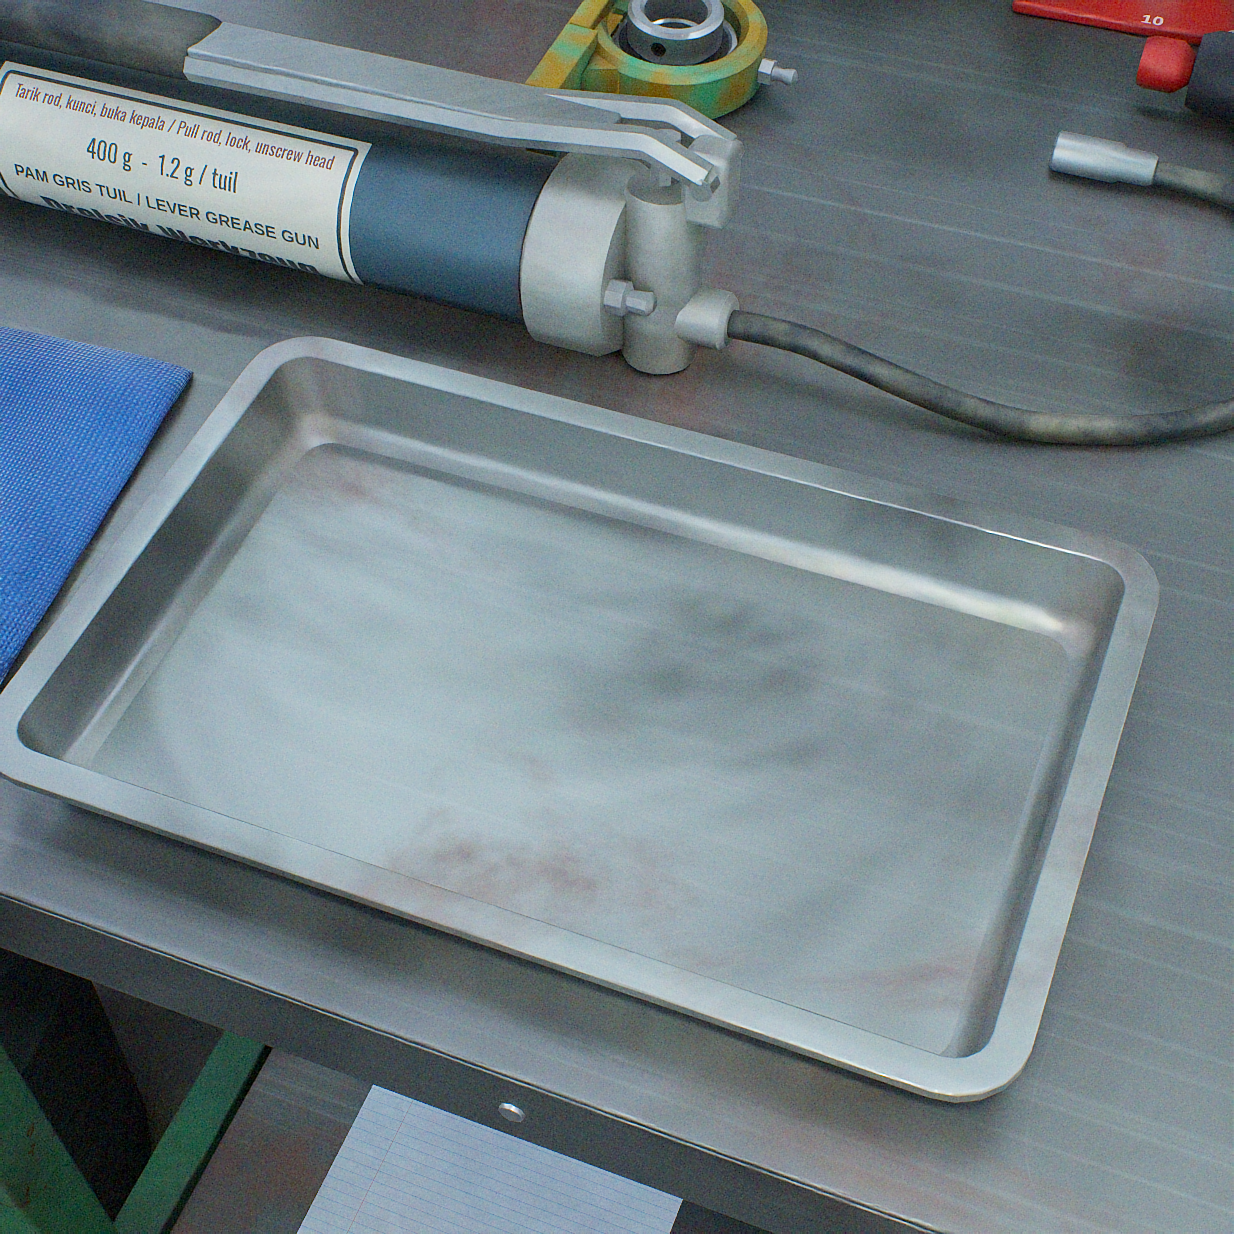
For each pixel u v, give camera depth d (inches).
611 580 23.40
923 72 30.04
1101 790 19.85
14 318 27.05
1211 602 22.93
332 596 23.40
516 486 24.45
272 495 24.52
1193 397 25.18
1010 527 22.25
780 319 25.00
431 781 21.57
